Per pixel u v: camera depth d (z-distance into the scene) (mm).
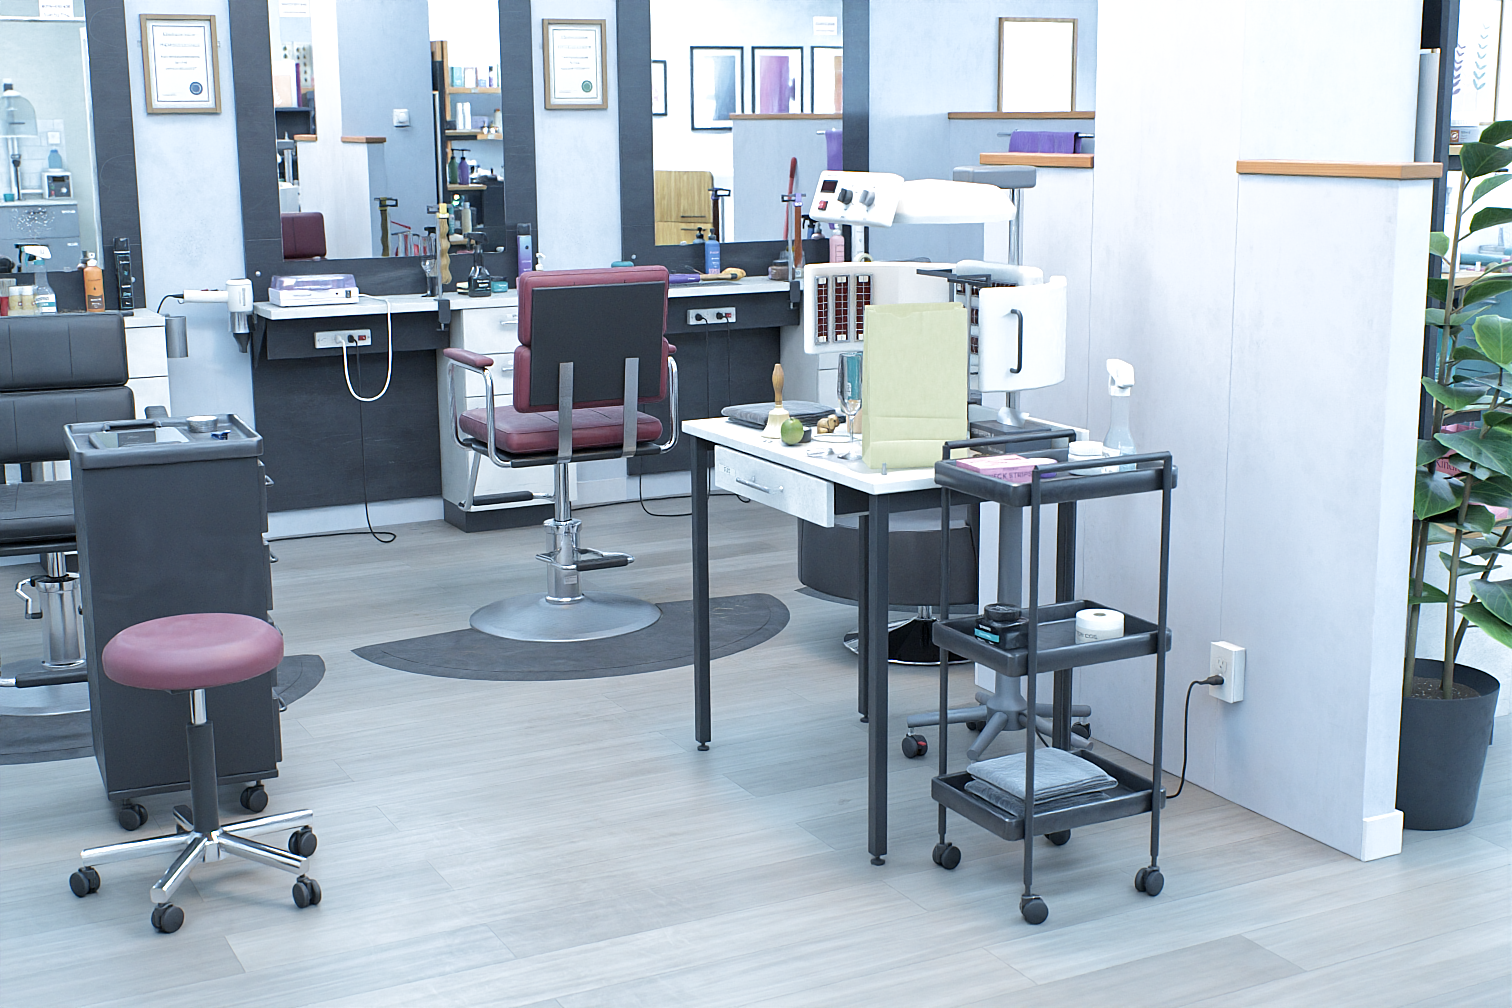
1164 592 3657
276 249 6841
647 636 5628
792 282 7438
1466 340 8472
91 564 4005
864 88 7815
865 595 4775
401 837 4104
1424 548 4074
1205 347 4196
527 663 5363
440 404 7193
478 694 5111
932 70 7979
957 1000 3330
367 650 5514
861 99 7817
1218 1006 3299
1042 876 3865
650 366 5527
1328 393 3879
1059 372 4007
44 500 5004
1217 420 4186
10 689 5078
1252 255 4035
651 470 7674
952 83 8034
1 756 4620
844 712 4930
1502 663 4600
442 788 4400
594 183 7380
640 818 4202
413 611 5971
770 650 5504
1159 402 4354
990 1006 3306
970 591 5154
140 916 3710
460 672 5288
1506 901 3724
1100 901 3740
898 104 7933
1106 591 4601
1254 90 4028
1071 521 3900
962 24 8006
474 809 4265
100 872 3928
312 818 4003
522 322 5327
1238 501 4151
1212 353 4178
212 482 4073
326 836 4113
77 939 3608
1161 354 4331
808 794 4341
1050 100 8261
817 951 3529
